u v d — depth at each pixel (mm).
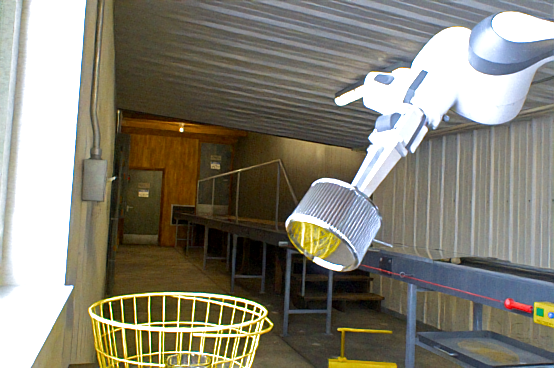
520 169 4032
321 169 7975
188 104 4953
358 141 5786
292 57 3128
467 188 4625
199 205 13955
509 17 680
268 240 5187
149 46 3284
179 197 13755
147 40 3111
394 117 734
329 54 2973
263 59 3273
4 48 793
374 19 2449
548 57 676
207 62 3435
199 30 2885
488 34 679
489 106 747
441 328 4859
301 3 2370
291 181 9329
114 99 4099
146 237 13497
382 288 5969
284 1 2371
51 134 849
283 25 2631
